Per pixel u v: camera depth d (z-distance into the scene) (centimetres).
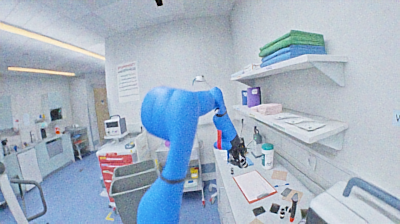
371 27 28.2
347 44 42.1
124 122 208.2
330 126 48.6
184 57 230.9
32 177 185.4
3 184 29.1
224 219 117.5
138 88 230.7
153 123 24.4
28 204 132.9
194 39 229.4
